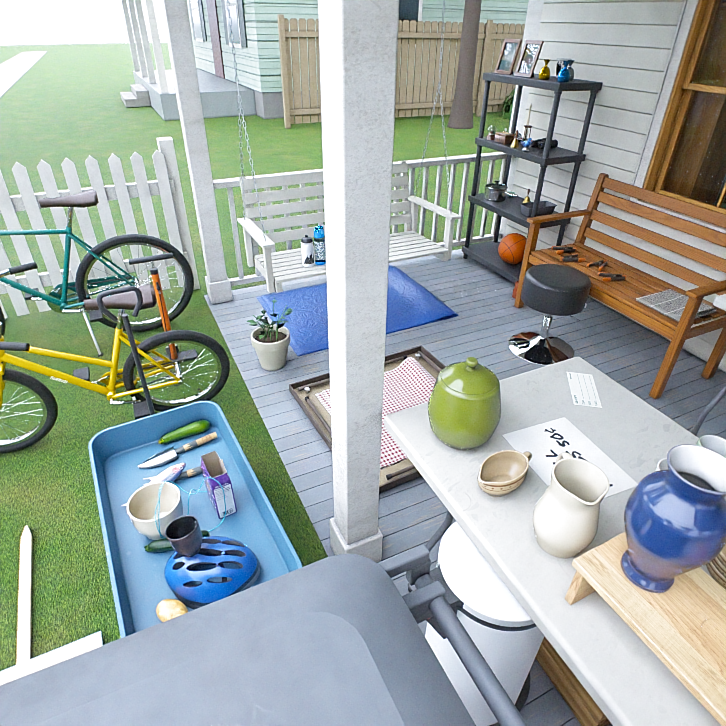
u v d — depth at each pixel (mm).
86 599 1745
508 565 1054
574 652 907
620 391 1562
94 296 3655
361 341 1314
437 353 3087
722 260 2713
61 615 1695
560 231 3685
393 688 586
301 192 3230
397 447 2376
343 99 979
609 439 1380
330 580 712
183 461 1889
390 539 1975
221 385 2584
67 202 2584
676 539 764
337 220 1145
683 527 756
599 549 949
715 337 2967
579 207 3644
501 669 1231
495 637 1150
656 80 2916
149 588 1463
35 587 1777
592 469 1030
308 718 557
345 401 1404
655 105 2941
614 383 1597
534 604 985
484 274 4068
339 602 676
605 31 3127
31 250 4369
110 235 3280
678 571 807
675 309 2663
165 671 595
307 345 3136
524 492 1220
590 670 881
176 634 647
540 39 3591
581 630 940
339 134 1027
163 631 655
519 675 1285
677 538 762
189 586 1387
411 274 4043
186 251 3586
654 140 3004
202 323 3350
